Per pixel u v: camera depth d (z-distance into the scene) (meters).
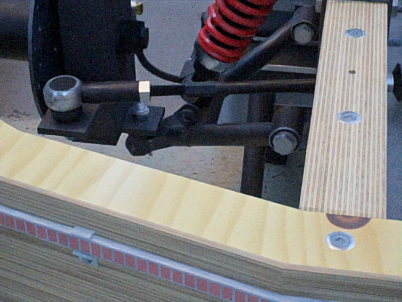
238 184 1.687
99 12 0.856
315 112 0.511
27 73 2.057
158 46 2.159
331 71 0.551
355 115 0.508
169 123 0.985
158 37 2.199
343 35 0.591
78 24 0.869
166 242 0.431
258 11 0.876
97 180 0.459
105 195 0.448
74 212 0.450
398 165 0.773
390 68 0.916
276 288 0.414
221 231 0.423
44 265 0.488
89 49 0.884
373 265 0.402
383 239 0.417
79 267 0.474
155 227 0.429
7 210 0.469
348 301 0.409
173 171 1.725
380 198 0.443
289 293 0.413
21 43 0.912
